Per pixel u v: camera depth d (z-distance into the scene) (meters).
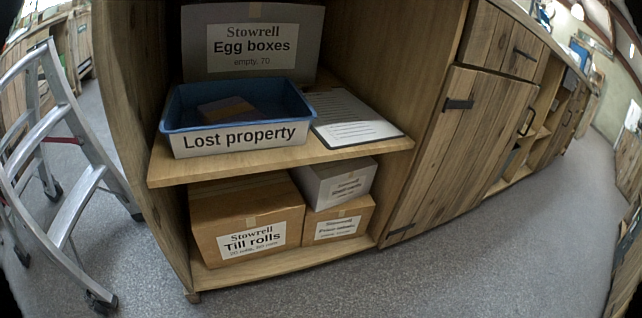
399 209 0.705
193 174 0.408
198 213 0.581
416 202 0.725
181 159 0.434
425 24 0.499
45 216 0.647
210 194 0.639
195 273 0.636
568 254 0.914
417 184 0.662
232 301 0.680
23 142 0.312
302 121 0.478
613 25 1.860
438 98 0.524
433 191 0.730
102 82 0.240
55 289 0.436
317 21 0.700
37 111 0.476
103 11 0.190
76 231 0.680
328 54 0.954
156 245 0.770
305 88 0.743
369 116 0.670
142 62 0.406
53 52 0.389
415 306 0.737
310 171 0.669
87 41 1.630
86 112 1.412
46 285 0.417
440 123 0.545
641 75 1.714
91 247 0.659
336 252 0.784
